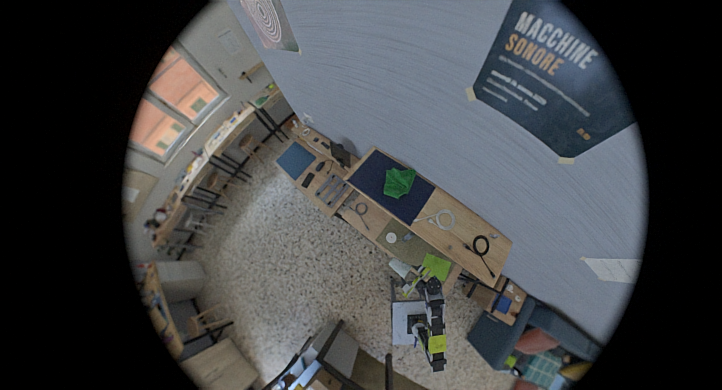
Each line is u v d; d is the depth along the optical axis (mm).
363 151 948
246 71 1307
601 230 221
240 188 1968
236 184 1995
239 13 343
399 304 857
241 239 1701
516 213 459
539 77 155
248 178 2024
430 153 551
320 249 1687
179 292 1071
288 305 1452
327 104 706
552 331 668
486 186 478
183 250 1452
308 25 312
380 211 1078
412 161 682
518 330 850
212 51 844
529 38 123
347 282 1568
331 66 443
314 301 1485
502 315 942
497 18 128
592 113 126
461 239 624
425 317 811
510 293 1000
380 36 266
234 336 1238
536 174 297
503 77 198
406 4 177
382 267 1624
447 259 961
